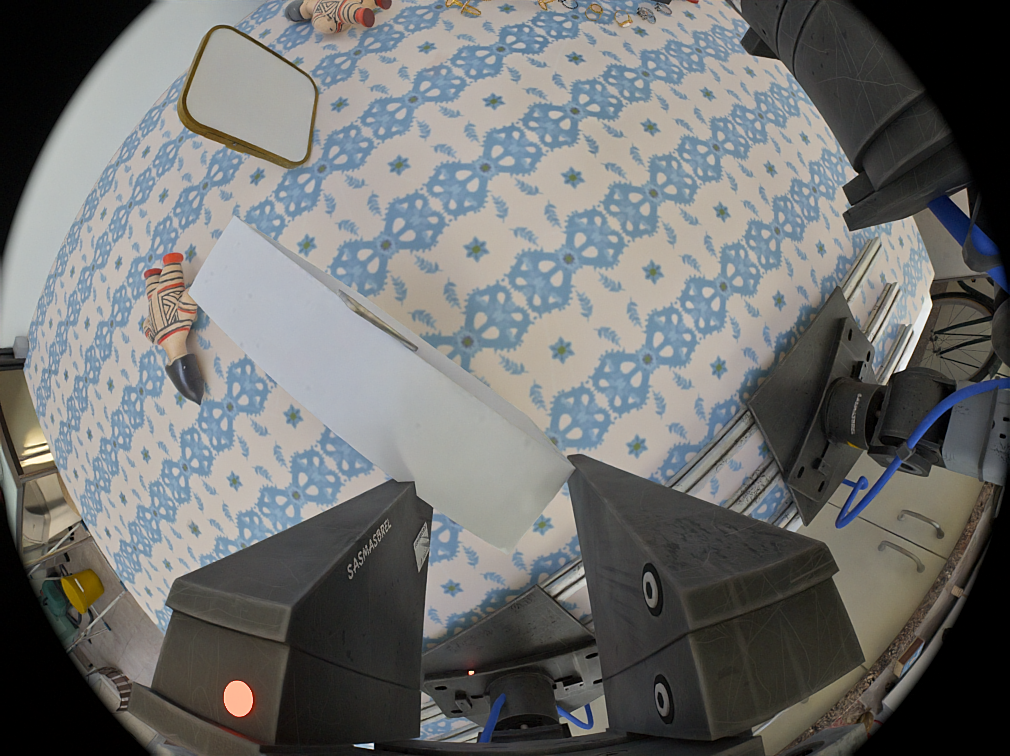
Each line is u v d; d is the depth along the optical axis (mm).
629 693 50
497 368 291
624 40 269
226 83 167
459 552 302
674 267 289
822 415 265
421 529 103
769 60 272
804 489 273
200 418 285
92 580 1032
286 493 293
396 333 97
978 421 97
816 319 271
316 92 259
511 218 282
